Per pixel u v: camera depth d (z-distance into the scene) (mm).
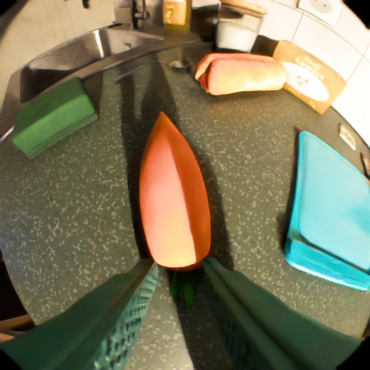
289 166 132
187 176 74
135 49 246
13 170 116
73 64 462
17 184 109
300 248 90
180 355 64
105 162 124
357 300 65
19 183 110
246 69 134
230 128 147
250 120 156
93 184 114
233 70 131
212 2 217
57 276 81
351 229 98
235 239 101
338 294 75
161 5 302
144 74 191
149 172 77
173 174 73
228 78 137
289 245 92
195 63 215
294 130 157
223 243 100
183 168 75
